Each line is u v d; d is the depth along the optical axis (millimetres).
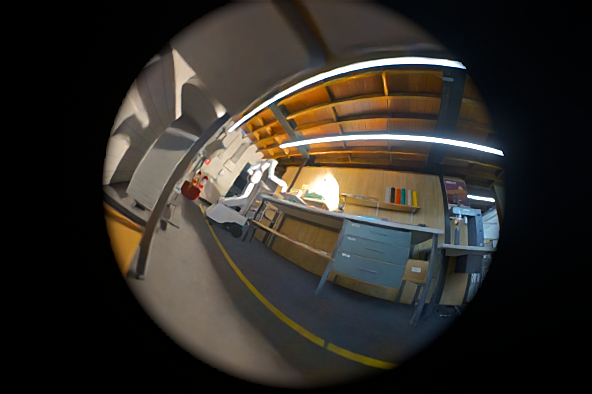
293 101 2025
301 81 278
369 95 1318
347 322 435
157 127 453
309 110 1919
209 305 240
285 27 85
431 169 1552
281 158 4204
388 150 1941
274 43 118
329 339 272
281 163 4153
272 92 301
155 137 512
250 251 1344
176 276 246
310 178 2681
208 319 172
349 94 1502
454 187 983
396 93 1064
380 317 483
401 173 1689
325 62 202
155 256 223
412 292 734
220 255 757
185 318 112
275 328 288
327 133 2479
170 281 196
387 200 1492
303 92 1613
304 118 2339
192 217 1094
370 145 2227
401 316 446
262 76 196
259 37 104
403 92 1010
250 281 637
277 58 150
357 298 892
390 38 55
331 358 150
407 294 756
